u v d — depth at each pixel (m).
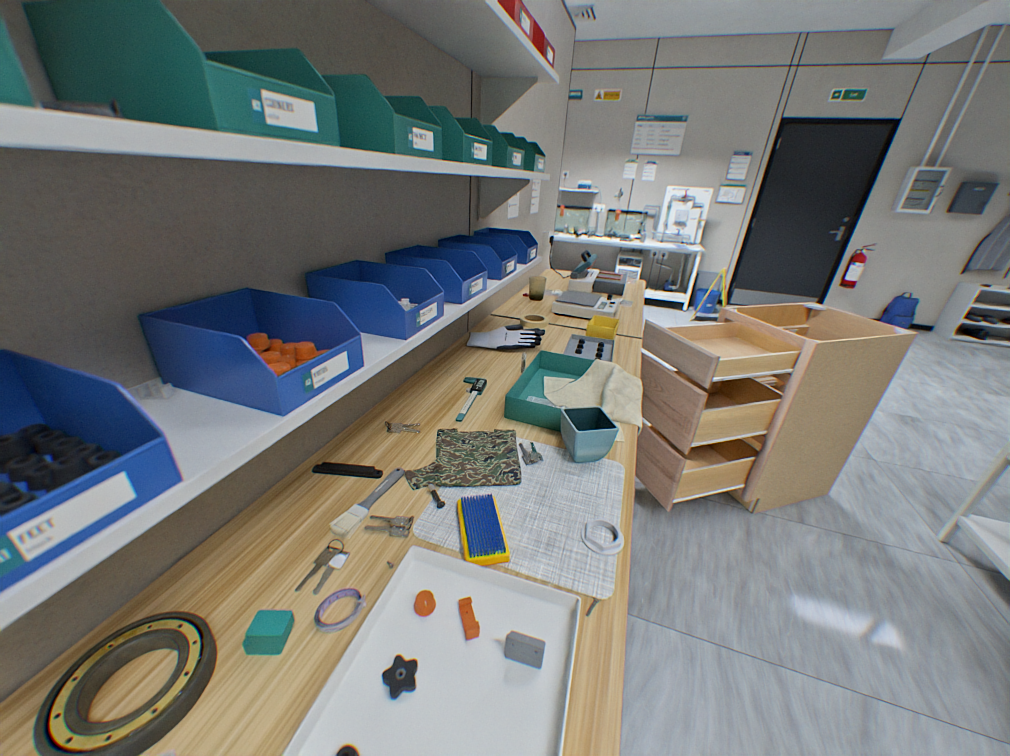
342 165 0.425
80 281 0.400
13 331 0.363
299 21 0.574
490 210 1.312
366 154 0.457
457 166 0.674
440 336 1.225
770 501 1.895
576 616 0.486
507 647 0.447
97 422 0.335
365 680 0.430
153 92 0.309
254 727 0.392
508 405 0.901
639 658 1.290
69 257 0.389
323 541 0.591
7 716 0.389
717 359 1.381
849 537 1.798
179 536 0.550
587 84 4.873
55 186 0.371
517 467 0.733
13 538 0.238
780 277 5.041
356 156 0.442
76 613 0.451
